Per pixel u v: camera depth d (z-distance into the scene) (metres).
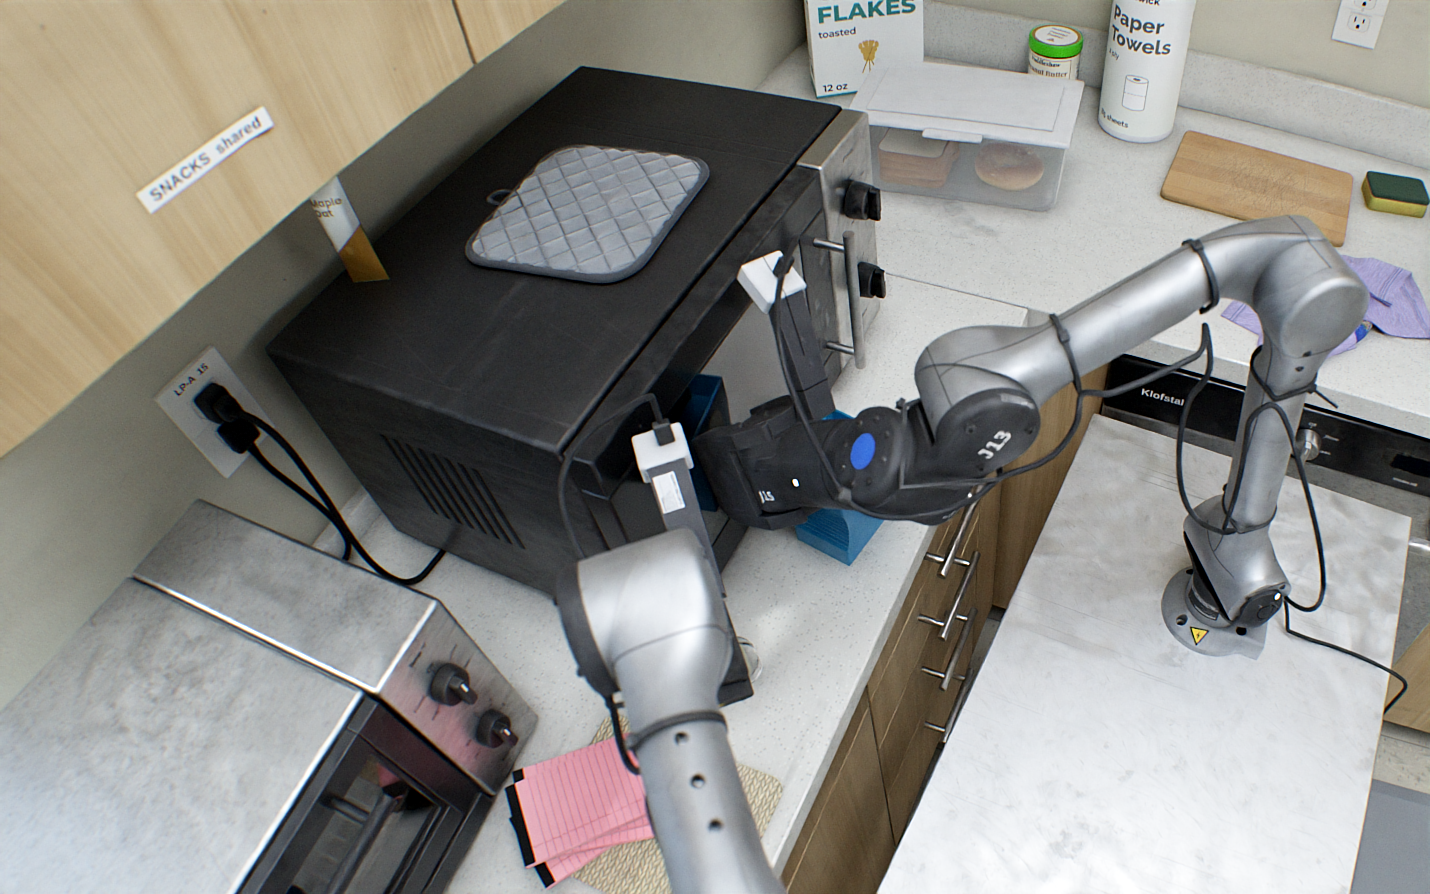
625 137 0.895
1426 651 1.477
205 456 0.739
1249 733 0.863
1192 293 0.536
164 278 0.403
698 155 0.873
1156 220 1.303
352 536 0.810
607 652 0.397
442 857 0.688
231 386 0.745
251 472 0.795
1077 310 0.552
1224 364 1.138
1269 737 0.861
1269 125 1.478
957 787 0.827
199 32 0.383
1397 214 1.344
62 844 0.497
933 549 1.144
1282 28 1.369
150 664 0.579
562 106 0.937
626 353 0.701
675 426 0.642
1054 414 1.353
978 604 1.651
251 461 0.792
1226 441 1.251
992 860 0.785
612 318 0.726
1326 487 1.249
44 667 0.572
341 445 0.798
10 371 0.346
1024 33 1.502
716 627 0.408
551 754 0.795
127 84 0.359
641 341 0.710
